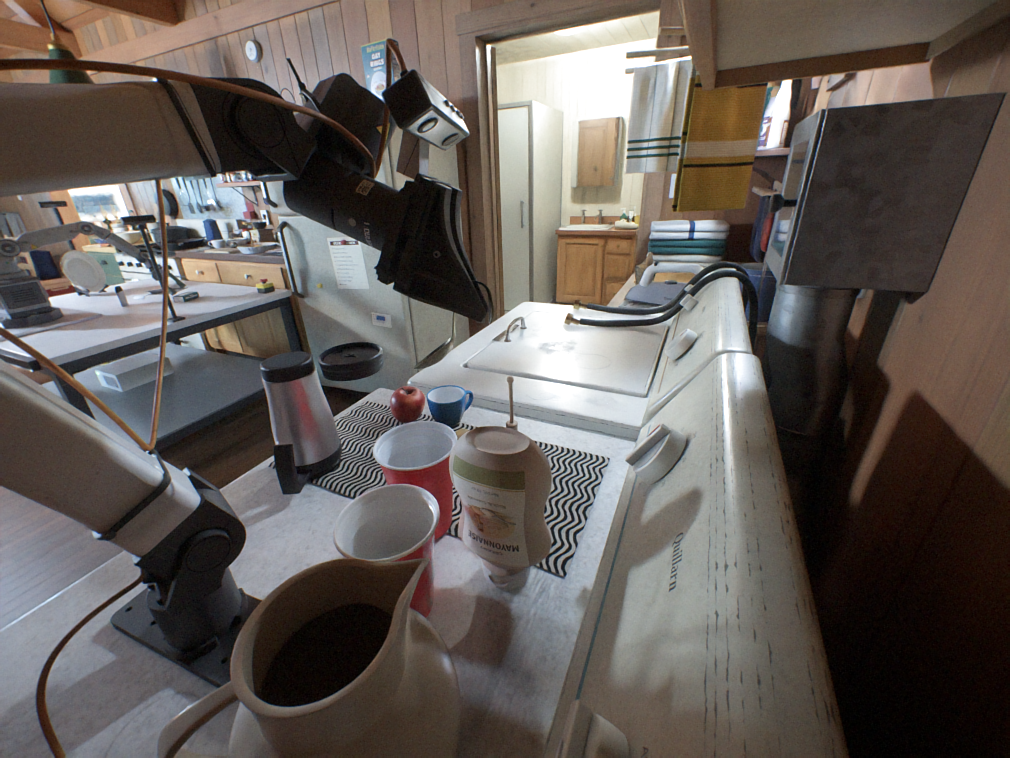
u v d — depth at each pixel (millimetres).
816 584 705
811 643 206
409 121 295
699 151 1036
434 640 281
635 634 284
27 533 1781
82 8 3451
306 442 579
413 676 247
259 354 3255
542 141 3780
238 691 203
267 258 2767
